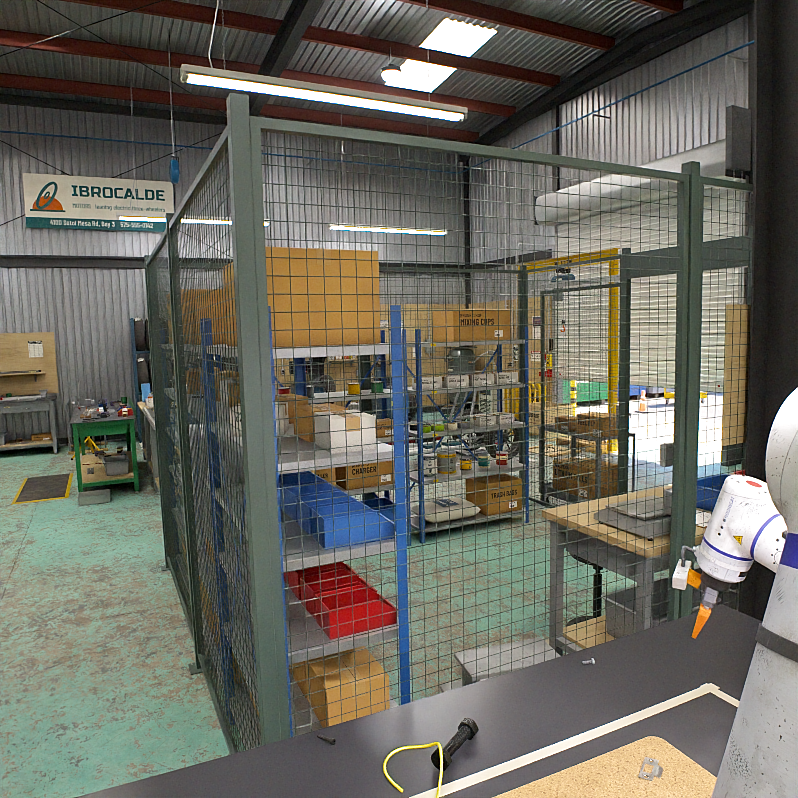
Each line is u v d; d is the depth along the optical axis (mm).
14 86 9276
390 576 4599
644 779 1203
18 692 3127
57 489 7488
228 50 9117
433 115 5359
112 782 2470
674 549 2499
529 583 4397
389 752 1318
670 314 8903
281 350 1780
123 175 10714
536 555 4942
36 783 2460
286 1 8025
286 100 10899
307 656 1834
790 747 427
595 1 8418
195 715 2929
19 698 3073
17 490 7515
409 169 13115
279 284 1848
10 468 8856
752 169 7622
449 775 1242
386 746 1338
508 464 5807
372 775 1248
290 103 11028
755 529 1114
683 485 2476
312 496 2218
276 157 11880
